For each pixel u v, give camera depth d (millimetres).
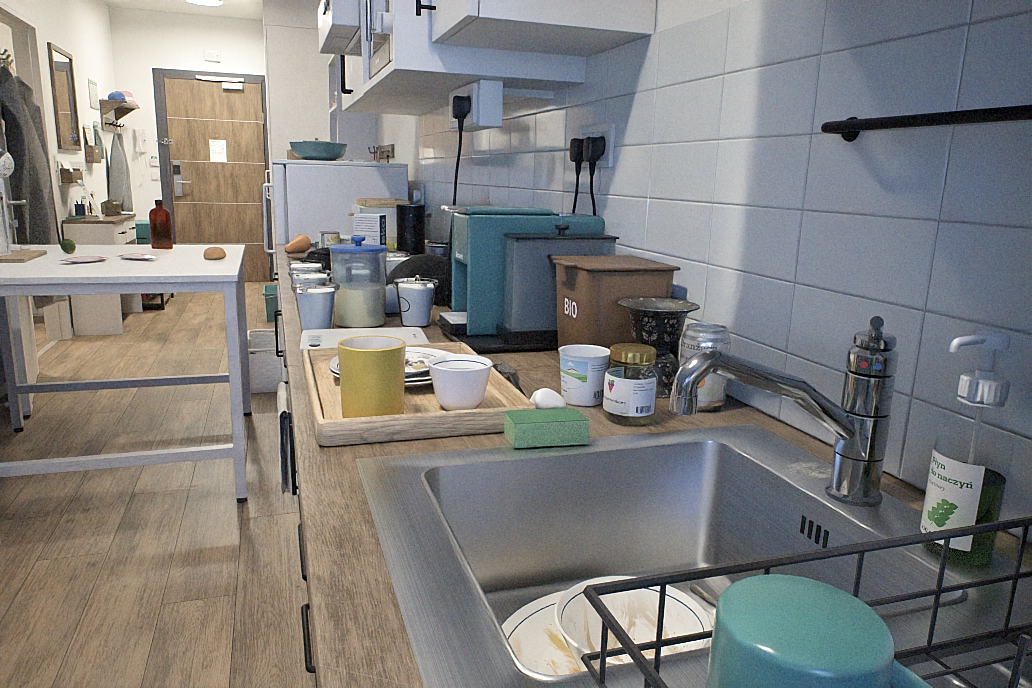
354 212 3097
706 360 647
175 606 2080
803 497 759
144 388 4102
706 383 996
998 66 667
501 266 1357
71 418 3585
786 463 830
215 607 2081
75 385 3411
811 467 820
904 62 765
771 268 983
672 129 1207
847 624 327
